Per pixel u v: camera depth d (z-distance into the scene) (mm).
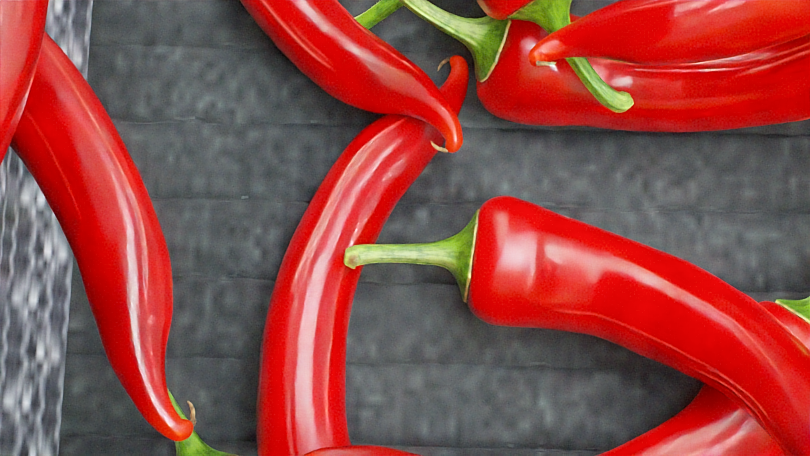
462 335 504
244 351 506
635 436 496
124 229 396
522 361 503
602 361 502
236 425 501
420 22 525
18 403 499
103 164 399
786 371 446
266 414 478
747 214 509
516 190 513
